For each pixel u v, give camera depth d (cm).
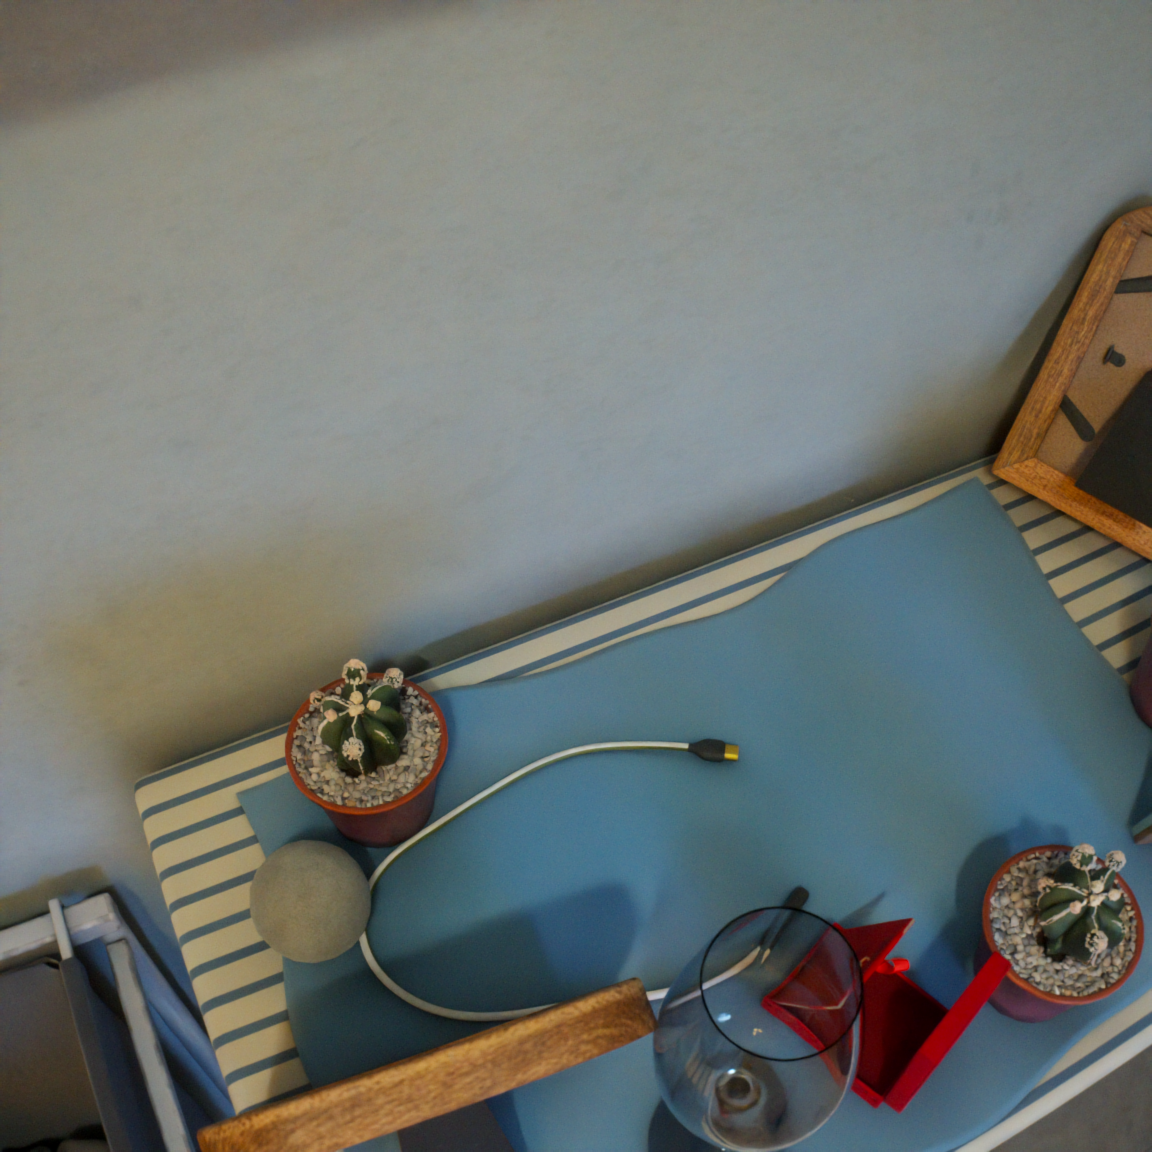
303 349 59.1
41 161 46.0
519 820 70.7
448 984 64.2
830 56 59.9
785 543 84.3
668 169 61.0
